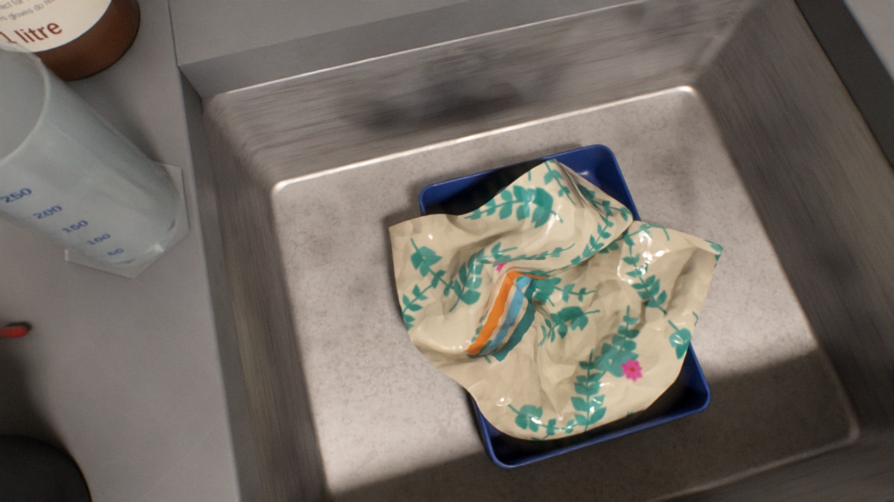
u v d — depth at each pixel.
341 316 0.467
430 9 0.348
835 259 0.419
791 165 0.439
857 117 0.368
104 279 0.293
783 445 0.435
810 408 0.444
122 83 0.331
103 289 0.291
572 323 0.451
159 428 0.269
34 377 0.277
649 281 0.432
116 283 0.292
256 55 0.345
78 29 0.300
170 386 0.276
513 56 0.420
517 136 0.521
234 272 0.343
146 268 0.295
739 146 0.497
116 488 0.261
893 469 0.340
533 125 0.524
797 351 0.458
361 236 0.489
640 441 0.436
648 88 0.526
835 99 0.381
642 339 0.411
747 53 0.455
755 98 0.460
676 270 0.420
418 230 0.430
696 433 0.438
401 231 0.434
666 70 0.502
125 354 0.281
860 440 0.427
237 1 0.351
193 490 0.261
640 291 0.434
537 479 0.427
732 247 0.487
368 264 0.481
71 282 0.292
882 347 0.396
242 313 0.338
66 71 0.319
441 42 0.382
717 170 0.510
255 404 0.317
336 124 0.443
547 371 0.427
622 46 0.446
